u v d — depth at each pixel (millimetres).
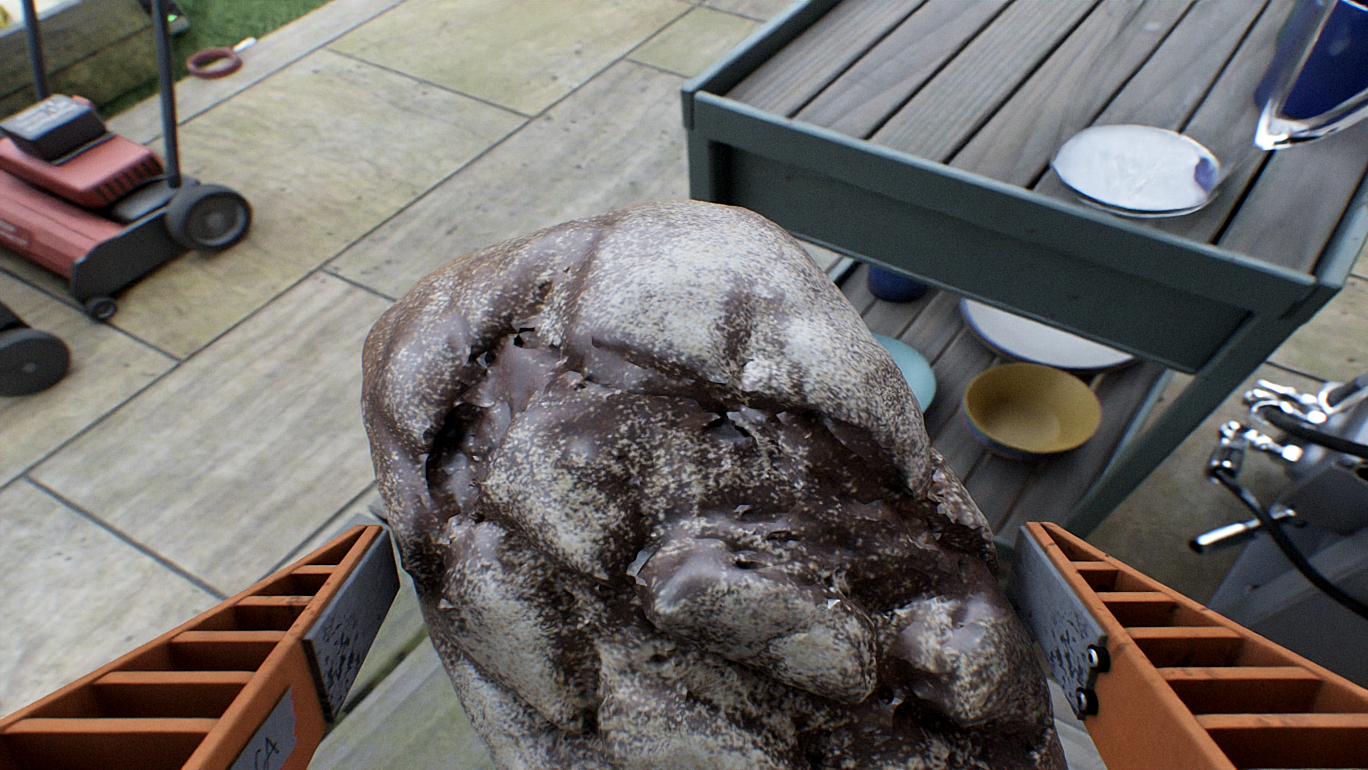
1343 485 962
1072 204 598
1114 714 117
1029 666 138
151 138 1949
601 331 134
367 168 1869
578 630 137
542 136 1921
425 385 143
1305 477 1013
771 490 134
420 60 2108
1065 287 695
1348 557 932
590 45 2130
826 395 130
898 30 772
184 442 1454
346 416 1478
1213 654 119
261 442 1450
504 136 1924
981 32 784
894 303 1295
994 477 1113
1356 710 106
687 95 691
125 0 1943
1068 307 711
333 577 133
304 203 1806
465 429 146
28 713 104
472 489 145
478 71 2073
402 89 2038
